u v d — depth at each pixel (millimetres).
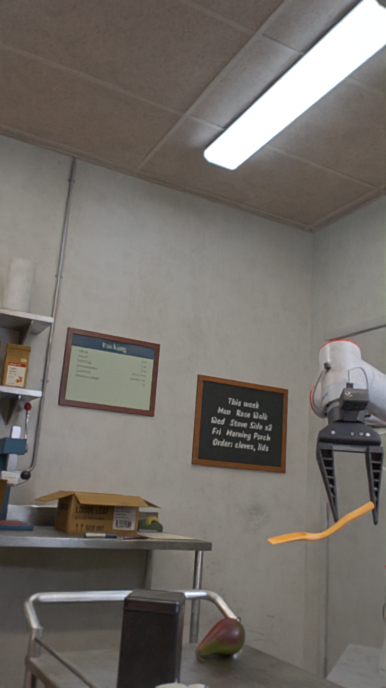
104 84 2665
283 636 3350
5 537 2205
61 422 2985
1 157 3089
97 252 3245
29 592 2772
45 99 2810
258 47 2388
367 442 1013
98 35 2384
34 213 3118
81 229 3225
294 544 3493
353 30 2164
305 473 3622
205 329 3476
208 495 3291
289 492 3543
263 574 3362
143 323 3296
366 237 3521
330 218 3791
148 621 884
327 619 3261
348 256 3637
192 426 3322
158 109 2825
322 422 3560
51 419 2965
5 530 2453
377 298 3350
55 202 3184
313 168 3232
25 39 2434
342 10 2179
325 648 3234
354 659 1346
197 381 3382
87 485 2989
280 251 3846
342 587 3204
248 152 2982
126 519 2620
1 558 2742
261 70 2516
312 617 3365
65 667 966
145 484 3132
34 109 2892
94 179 3317
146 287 3346
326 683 980
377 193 3444
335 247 3765
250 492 3419
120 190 3381
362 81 2538
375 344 3303
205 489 3289
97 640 2875
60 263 3115
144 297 3328
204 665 1033
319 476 3521
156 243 3427
